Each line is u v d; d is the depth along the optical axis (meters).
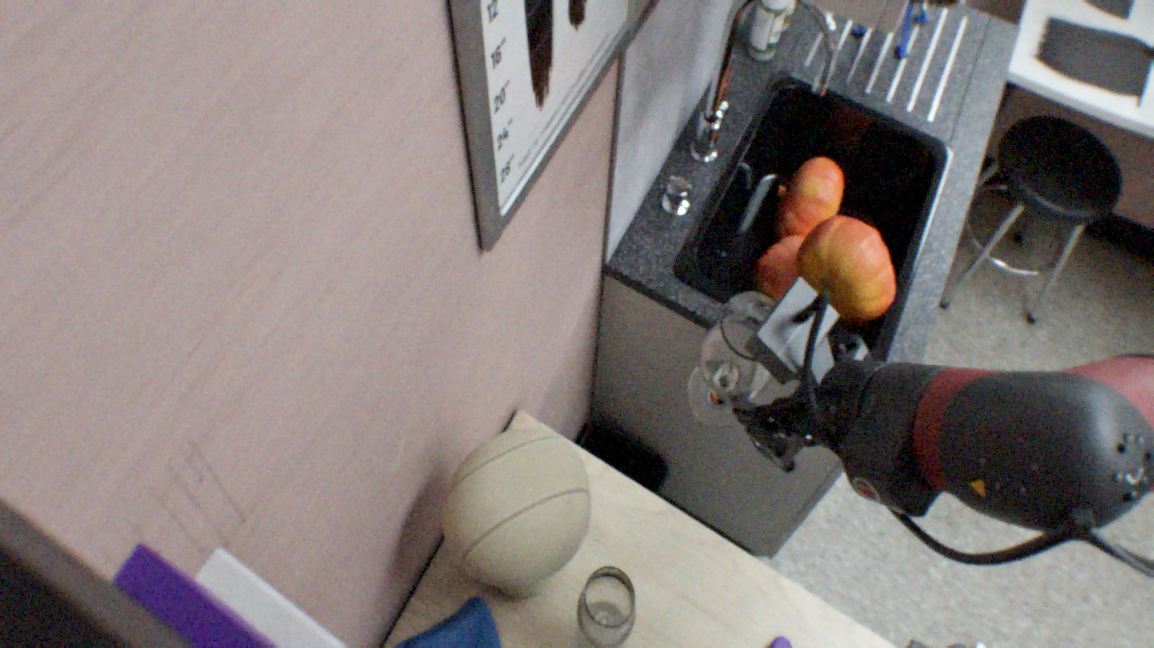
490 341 0.941
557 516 0.819
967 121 1.475
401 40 0.524
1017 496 0.467
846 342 0.688
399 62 0.532
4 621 0.060
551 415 1.434
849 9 0.766
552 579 1.049
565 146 0.914
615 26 0.894
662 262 1.320
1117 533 1.972
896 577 1.921
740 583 1.048
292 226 0.494
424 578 1.050
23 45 0.293
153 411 0.441
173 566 0.149
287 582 0.689
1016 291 2.320
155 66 0.351
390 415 0.752
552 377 1.321
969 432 0.491
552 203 0.953
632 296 1.363
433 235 0.684
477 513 0.809
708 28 1.323
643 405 1.645
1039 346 2.231
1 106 0.294
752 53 1.543
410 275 0.673
